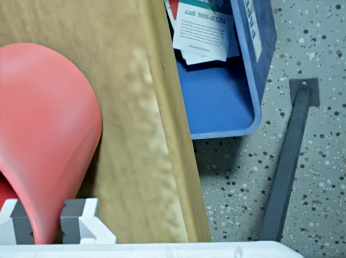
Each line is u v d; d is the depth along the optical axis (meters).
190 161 0.316
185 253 0.190
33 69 0.255
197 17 0.983
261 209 1.295
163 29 0.280
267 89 1.137
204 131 0.861
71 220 0.230
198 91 0.997
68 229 0.232
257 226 1.324
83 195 0.334
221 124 0.865
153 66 0.274
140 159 0.306
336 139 1.144
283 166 0.864
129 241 0.341
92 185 0.327
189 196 0.313
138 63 0.276
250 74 0.784
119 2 0.262
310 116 1.137
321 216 1.251
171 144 0.295
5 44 0.296
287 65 1.098
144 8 0.261
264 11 0.955
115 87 0.287
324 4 1.015
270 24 1.007
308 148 1.175
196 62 1.030
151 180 0.311
